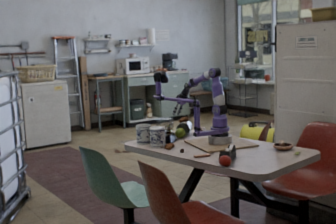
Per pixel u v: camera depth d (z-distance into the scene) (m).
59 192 4.239
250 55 8.209
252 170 2.163
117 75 7.289
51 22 6.949
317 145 2.966
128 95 7.365
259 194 2.958
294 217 3.309
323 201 3.136
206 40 8.823
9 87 3.735
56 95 6.212
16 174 3.717
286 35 3.235
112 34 7.593
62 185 4.454
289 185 2.827
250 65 8.119
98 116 7.141
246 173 2.129
